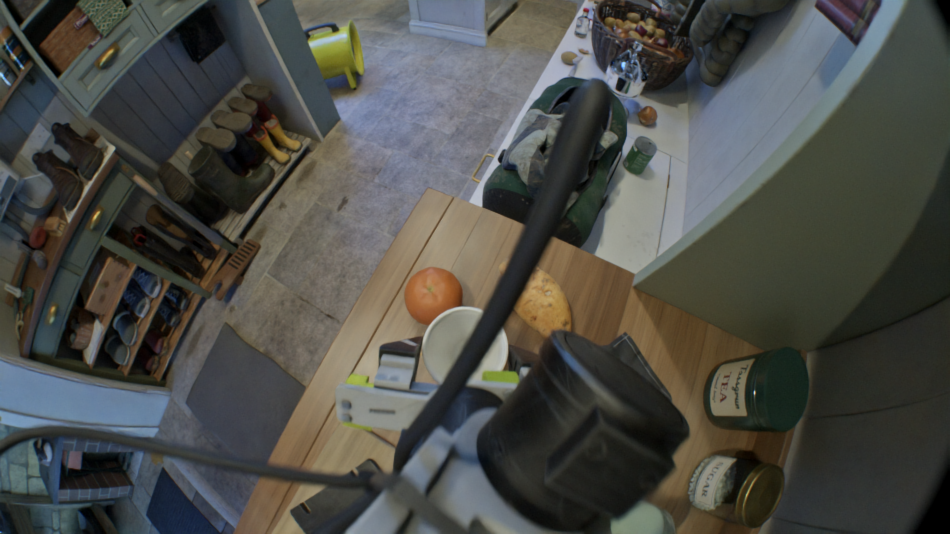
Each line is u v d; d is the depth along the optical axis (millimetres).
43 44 245
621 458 54
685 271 273
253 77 1356
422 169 1561
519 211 643
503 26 2137
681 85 1117
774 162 136
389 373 193
